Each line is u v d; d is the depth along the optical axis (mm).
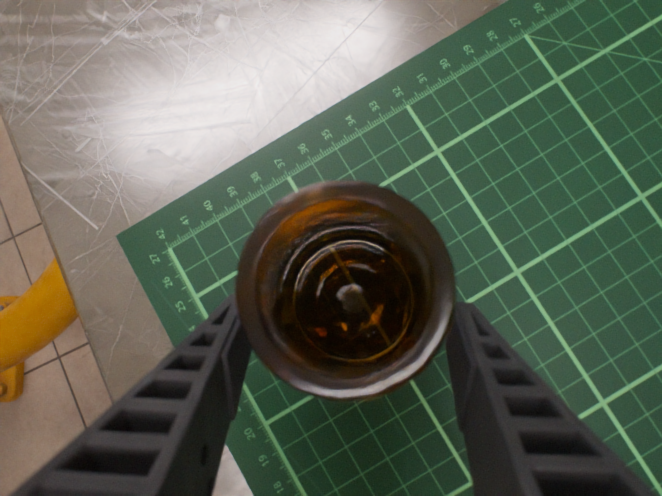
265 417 169
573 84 176
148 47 192
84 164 188
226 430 105
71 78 192
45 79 193
